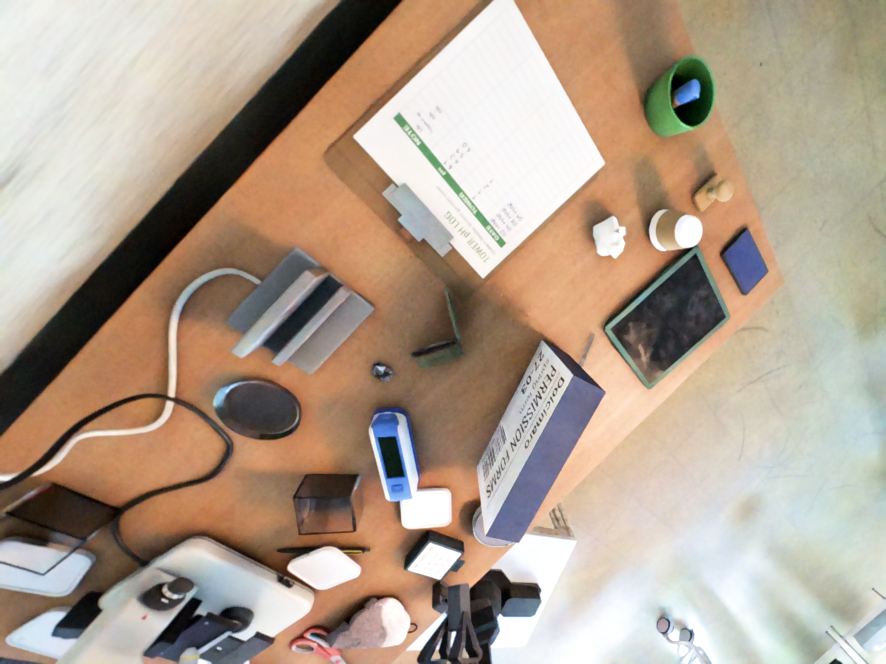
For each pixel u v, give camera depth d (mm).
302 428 642
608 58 576
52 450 424
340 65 589
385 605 830
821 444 2470
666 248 701
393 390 670
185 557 622
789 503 2640
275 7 405
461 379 706
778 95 1387
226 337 552
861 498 3006
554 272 684
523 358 733
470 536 872
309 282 497
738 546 2638
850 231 1788
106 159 383
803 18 1305
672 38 595
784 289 1793
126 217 470
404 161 537
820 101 1456
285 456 651
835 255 1818
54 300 482
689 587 2634
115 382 528
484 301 661
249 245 518
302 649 832
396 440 640
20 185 333
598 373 809
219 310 536
